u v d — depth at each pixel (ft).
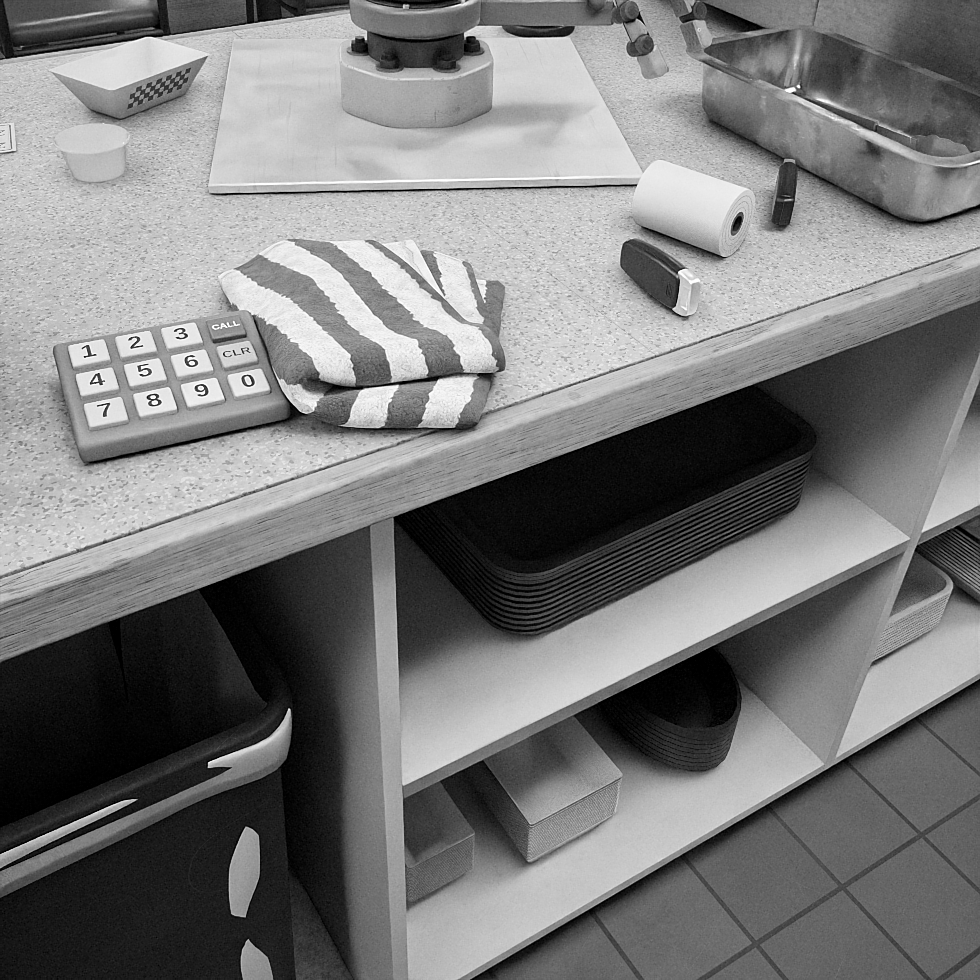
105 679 4.247
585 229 2.898
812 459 4.187
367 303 2.360
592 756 4.299
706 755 4.471
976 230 2.971
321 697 3.254
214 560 2.004
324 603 2.886
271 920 3.452
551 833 4.132
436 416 2.150
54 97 3.484
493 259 2.754
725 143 3.377
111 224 2.831
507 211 2.965
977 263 2.839
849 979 4.401
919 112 3.332
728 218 2.703
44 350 2.371
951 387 3.522
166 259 2.698
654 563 3.562
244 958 3.496
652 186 2.785
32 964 2.909
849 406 3.933
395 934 3.499
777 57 3.607
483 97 3.367
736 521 3.698
